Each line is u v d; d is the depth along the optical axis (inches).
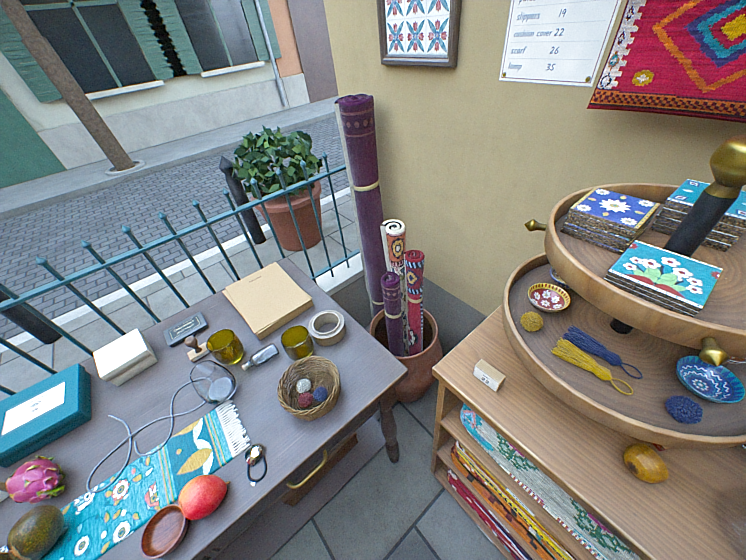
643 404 17.46
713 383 17.58
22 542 20.68
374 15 35.12
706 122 19.65
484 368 23.99
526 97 27.10
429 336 59.84
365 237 52.11
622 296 13.69
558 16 22.63
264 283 41.29
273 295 39.30
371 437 48.51
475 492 36.41
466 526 44.87
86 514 24.06
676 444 15.61
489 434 27.29
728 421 16.39
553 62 24.27
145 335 38.11
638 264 14.85
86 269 35.02
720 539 16.62
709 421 16.48
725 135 19.31
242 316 37.70
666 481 18.74
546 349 20.72
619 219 16.87
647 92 18.87
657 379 18.45
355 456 46.66
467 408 29.20
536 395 23.47
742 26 14.93
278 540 40.00
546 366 19.79
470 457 34.40
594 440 20.79
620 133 23.30
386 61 36.09
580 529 23.34
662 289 13.54
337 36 41.42
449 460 39.21
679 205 17.16
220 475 25.31
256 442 27.03
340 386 30.30
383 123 43.05
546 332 21.74
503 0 24.79
